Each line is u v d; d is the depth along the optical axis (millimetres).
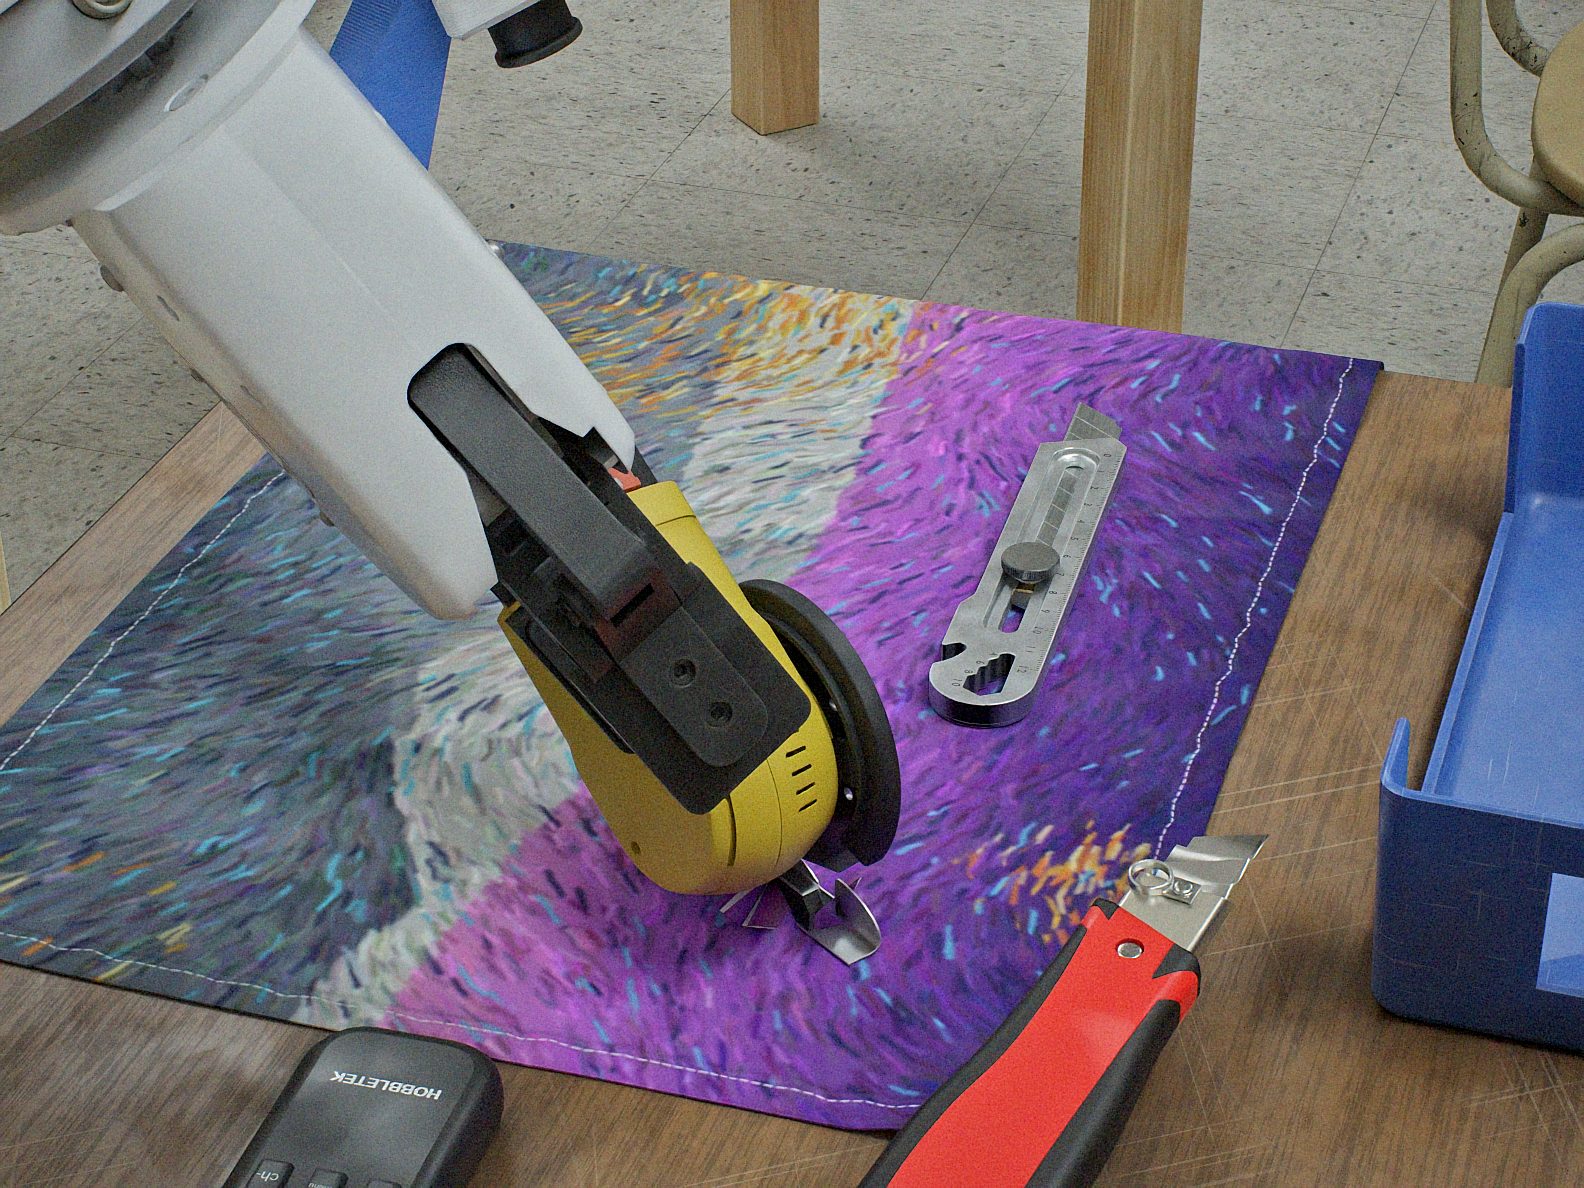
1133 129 2486
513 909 784
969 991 756
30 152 569
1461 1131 715
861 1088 726
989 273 2798
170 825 814
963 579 913
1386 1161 706
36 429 2567
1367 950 770
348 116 540
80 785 829
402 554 559
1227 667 874
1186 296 2758
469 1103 699
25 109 519
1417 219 2887
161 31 535
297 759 838
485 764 836
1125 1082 697
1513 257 2283
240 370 542
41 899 788
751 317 1052
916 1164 678
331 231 538
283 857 802
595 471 591
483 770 834
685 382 1015
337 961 767
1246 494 953
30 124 539
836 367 1023
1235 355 1023
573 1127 717
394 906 785
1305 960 767
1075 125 3069
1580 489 938
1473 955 729
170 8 535
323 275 539
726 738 618
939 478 962
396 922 779
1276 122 3073
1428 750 841
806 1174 704
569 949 770
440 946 771
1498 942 725
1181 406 1000
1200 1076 731
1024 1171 675
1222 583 911
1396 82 3154
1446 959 732
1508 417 995
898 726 850
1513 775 824
